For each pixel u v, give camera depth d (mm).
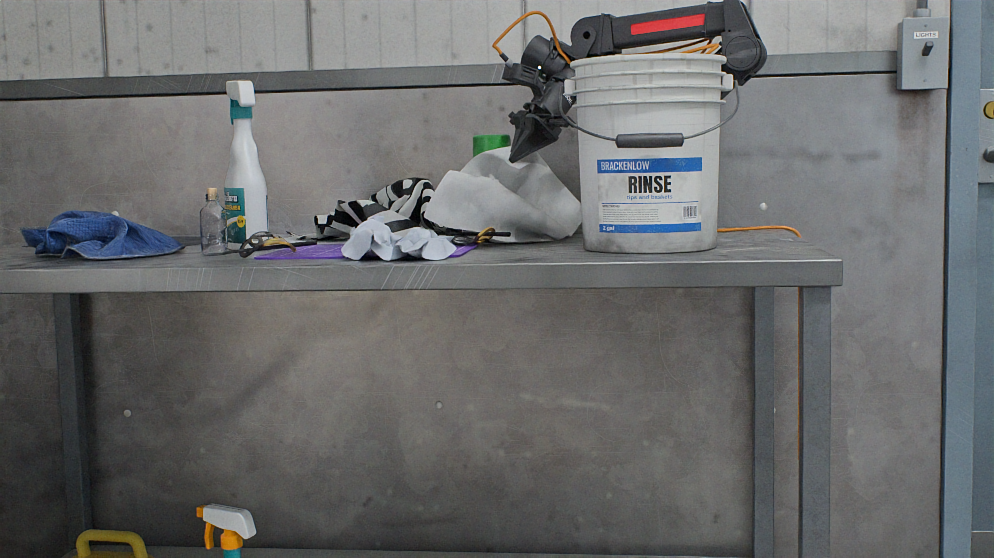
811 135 2053
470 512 2205
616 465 2160
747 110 2062
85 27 2195
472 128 2126
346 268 1503
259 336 2219
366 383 2203
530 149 1857
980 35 1989
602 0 2073
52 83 2213
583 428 2160
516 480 2187
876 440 2097
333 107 2153
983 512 2248
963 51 1995
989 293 2203
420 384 2190
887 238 2056
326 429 2222
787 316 2092
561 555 2149
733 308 2103
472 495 2201
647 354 2131
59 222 1706
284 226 2189
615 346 2137
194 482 2267
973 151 2010
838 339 2086
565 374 2154
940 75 1965
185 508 2275
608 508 2171
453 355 2176
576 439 2164
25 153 2237
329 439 2224
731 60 1749
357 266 1501
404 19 2120
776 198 2073
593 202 1595
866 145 2044
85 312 2257
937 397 2075
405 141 2144
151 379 2255
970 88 2000
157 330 2243
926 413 2081
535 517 2190
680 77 1529
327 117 2157
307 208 2180
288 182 2179
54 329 2269
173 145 2199
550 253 1605
